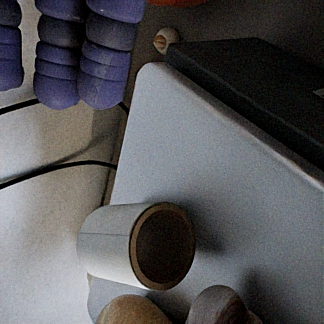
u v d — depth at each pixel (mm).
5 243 512
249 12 310
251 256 191
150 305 255
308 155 176
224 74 212
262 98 197
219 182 195
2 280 555
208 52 236
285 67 248
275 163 167
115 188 277
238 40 273
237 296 187
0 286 560
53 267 622
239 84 205
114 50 111
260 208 179
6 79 124
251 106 193
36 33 366
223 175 192
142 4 108
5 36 120
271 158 168
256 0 303
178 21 371
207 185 203
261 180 174
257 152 172
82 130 480
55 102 126
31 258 569
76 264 664
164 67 216
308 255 166
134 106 236
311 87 228
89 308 361
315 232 160
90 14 110
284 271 177
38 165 466
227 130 183
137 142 243
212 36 344
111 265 204
